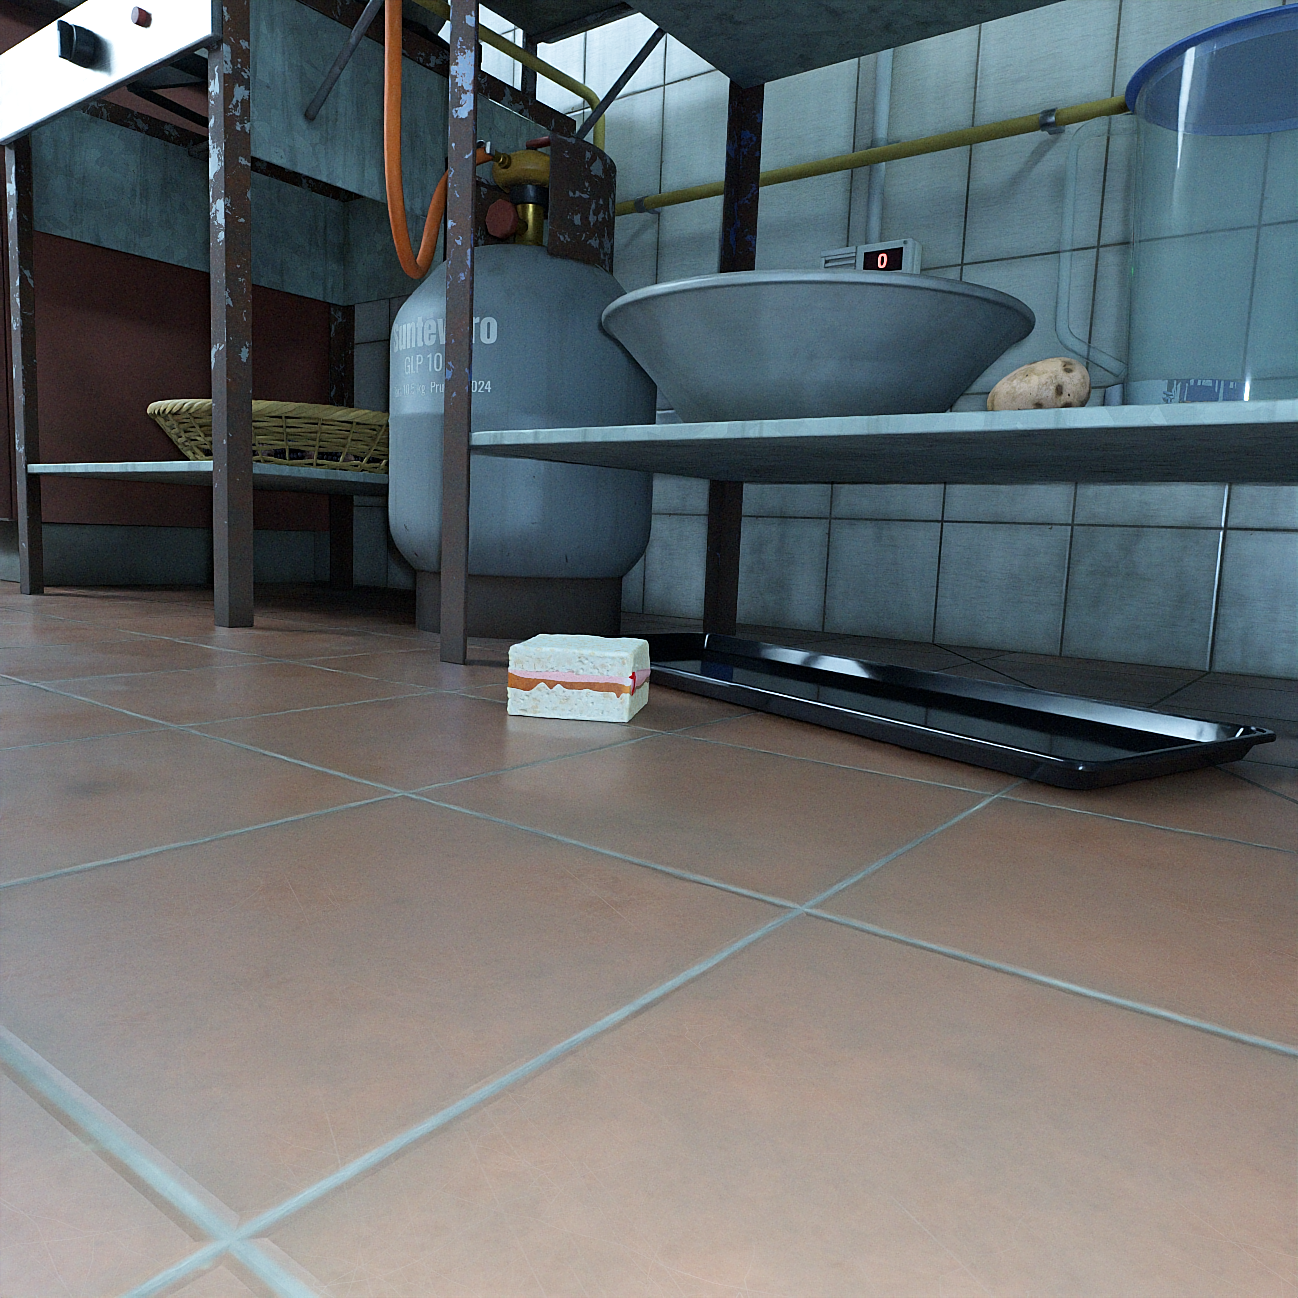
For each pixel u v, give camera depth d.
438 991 0.256
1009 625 1.160
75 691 0.659
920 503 1.214
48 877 0.324
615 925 0.304
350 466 1.331
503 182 1.120
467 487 0.844
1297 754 0.617
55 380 1.512
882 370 0.754
